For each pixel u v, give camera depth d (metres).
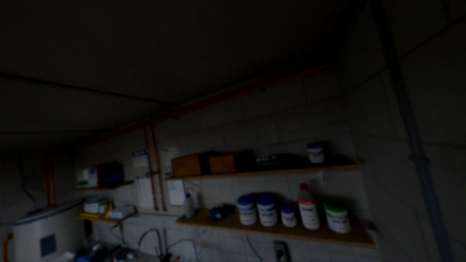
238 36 0.525
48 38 0.391
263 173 0.693
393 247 0.535
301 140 0.818
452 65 0.224
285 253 0.820
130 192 1.543
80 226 1.792
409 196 0.387
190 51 0.557
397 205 0.451
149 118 1.392
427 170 0.307
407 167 0.371
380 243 0.645
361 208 0.707
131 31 0.418
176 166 0.971
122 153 1.600
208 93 1.075
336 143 0.747
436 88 0.255
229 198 1.024
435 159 0.287
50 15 0.334
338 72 0.704
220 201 1.056
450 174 0.264
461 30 0.204
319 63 0.744
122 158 1.601
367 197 0.680
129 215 1.406
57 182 1.977
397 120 0.370
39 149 1.895
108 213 1.476
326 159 0.688
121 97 0.826
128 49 0.486
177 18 0.405
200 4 0.377
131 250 1.505
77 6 0.327
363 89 0.504
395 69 0.327
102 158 1.792
